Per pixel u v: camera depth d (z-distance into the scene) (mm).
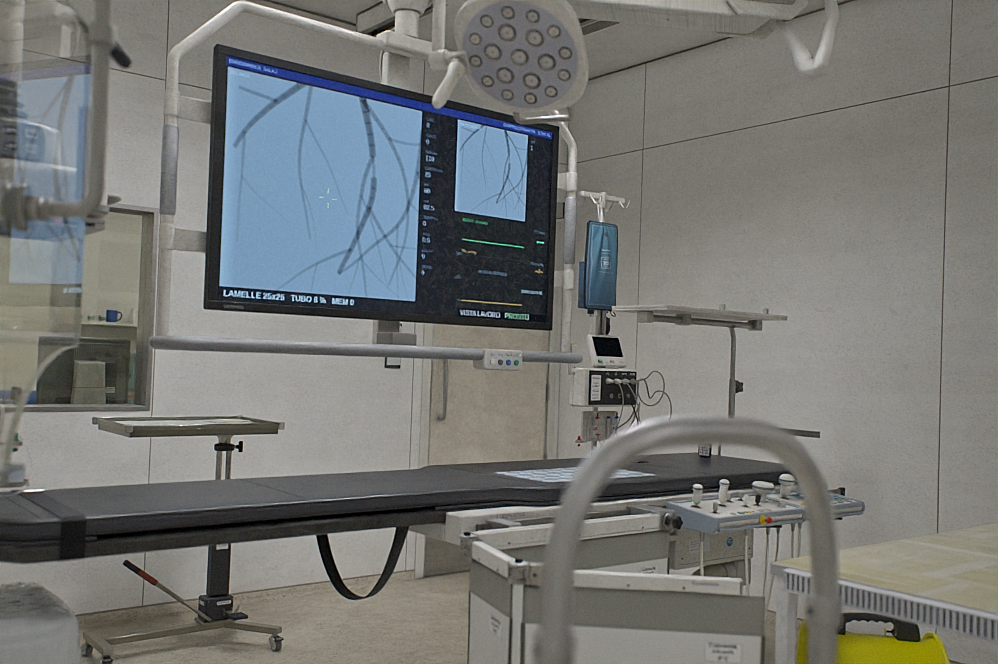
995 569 2191
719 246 5087
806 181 4689
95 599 4305
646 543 2820
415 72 5350
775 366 4782
